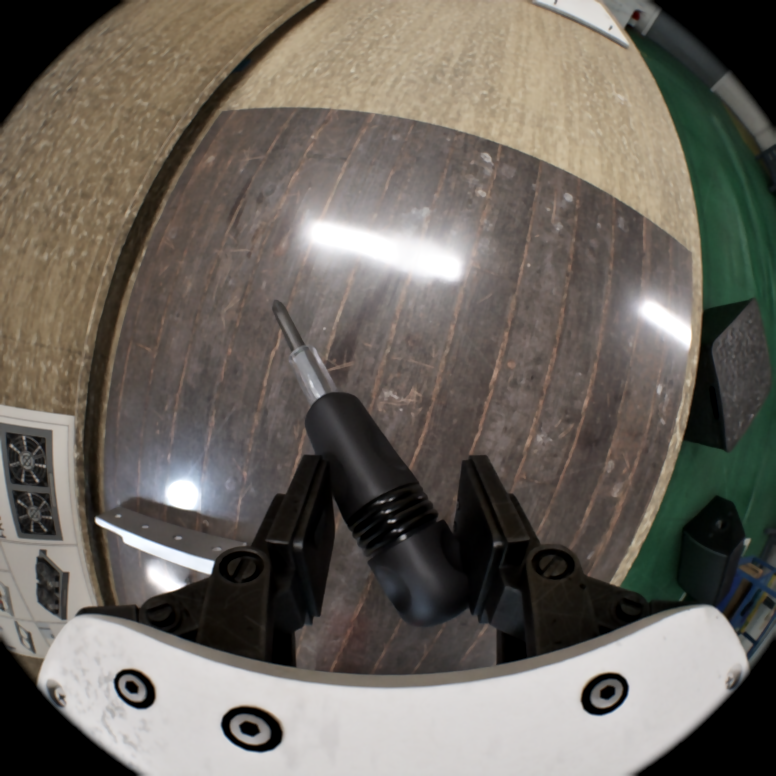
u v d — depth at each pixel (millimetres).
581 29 197
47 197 121
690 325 207
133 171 192
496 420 218
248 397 226
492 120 215
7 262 105
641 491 213
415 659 225
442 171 216
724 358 636
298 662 230
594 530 216
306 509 71
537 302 215
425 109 217
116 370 232
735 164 858
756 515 924
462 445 220
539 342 216
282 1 174
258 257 224
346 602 226
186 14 100
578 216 211
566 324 214
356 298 221
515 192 214
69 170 129
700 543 791
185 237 227
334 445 97
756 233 883
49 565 165
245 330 225
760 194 836
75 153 124
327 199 220
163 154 200
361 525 88
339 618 227
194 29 130
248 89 224
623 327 212
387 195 218
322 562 79
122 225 199
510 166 213
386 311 220
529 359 216
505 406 218
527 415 217
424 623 73
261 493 227
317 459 91
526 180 213
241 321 225
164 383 229
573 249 213
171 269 228
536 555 58
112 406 233
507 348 217
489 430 218
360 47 218
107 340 235
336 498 100
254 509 228
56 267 161
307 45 220
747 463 938
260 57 223
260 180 223
